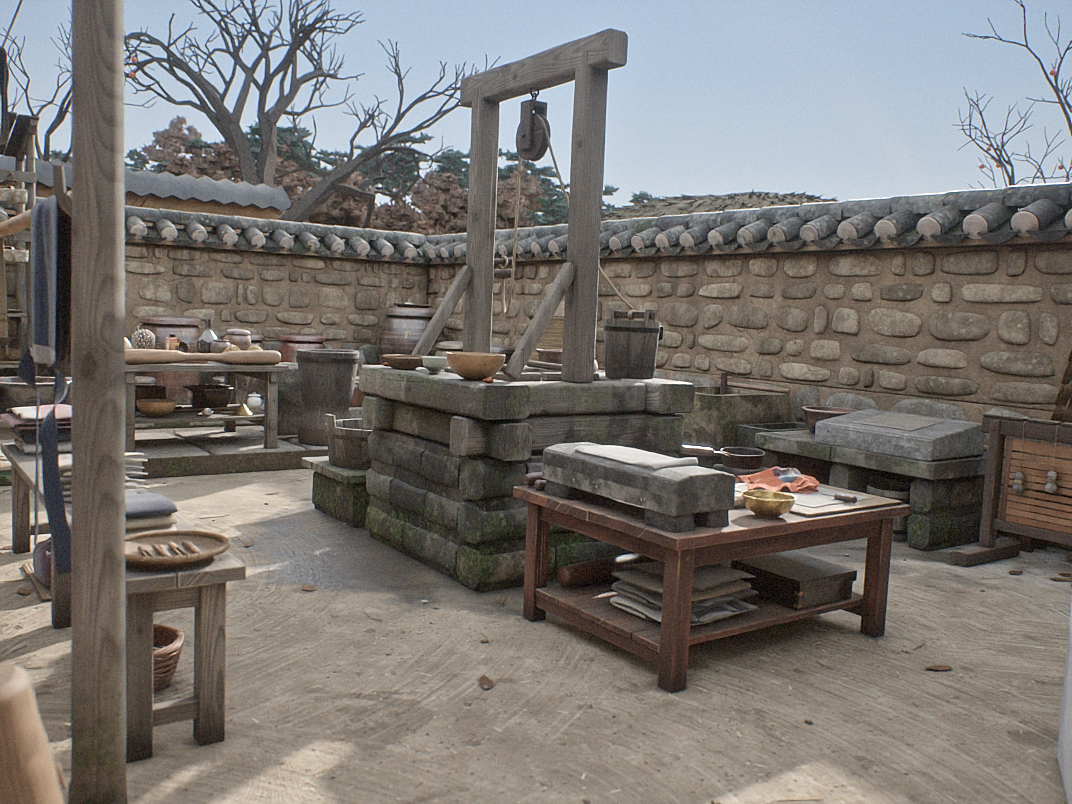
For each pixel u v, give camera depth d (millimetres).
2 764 1052
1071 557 3992
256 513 4245
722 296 5891
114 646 1668
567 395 3353
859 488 4438
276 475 5193
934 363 4729
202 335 5659
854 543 4170
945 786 1983
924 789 1966
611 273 6780
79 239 1585
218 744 2028
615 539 2596
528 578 2926
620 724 2215
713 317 5961
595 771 1982
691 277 6139
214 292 7827
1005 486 3896
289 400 5869
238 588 3130
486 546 3192
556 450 2783
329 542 3786
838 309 5202
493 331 8075
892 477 4588
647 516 2452
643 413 3596
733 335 5850
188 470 5056
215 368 5104
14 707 1066
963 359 4616
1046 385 4288
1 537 3643
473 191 3924
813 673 2593
